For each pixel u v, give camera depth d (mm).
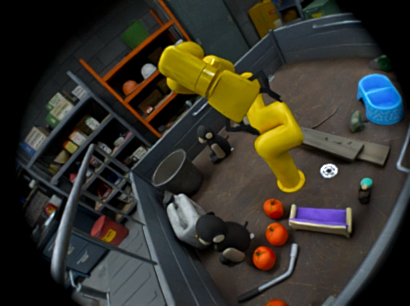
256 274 647
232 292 651
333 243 564
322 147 779
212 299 582
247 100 413
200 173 1209
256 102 716
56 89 1916
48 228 1767
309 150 864
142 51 2292
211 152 1256
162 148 1282
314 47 1272
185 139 1351
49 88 1866
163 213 998
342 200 632
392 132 651
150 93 2473
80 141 1961
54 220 1779
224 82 400
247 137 1224
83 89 1883
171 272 547
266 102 1364
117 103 2347
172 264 597
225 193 1012
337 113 897
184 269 628
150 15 2180
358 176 647
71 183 2303
